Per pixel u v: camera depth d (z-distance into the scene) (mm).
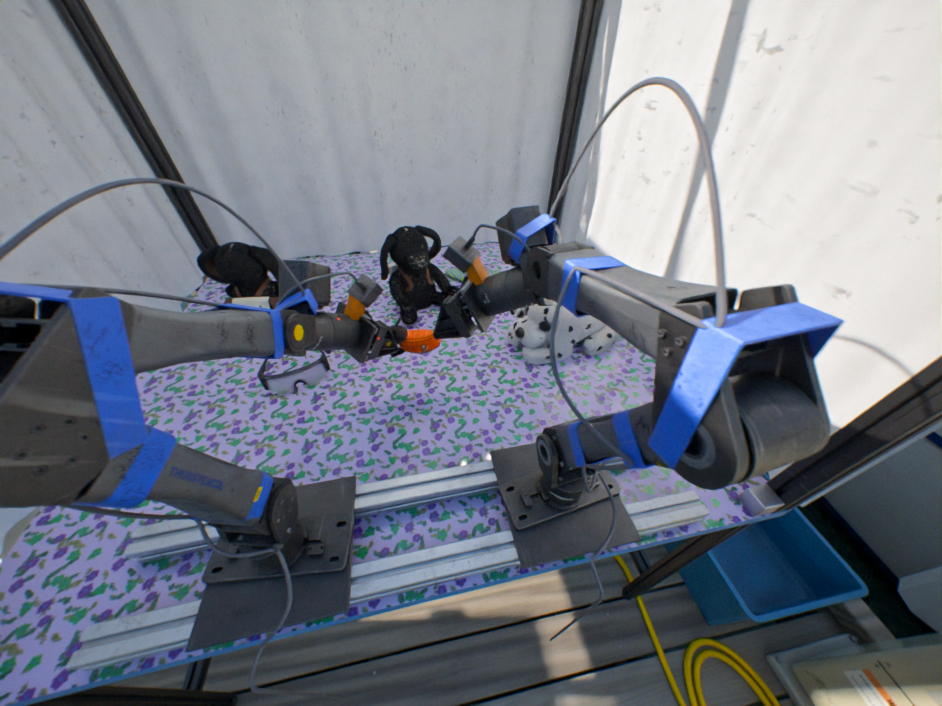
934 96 384
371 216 1189
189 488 283
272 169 1032
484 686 948
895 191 424
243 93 904
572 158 1157
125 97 832
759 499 555
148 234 913
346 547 477
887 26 412
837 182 473
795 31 504
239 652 996
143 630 427
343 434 678
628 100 850
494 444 665
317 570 456
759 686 958
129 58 829
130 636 423
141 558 501
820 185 491
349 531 492
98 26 774
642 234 867
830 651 989
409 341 655
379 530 546
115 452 219
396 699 928
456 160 1126
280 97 926
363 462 634
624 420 303
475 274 504
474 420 707
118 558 514
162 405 727
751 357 243
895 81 409
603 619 1061
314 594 444
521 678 961
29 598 478
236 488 337
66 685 415
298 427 689
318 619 429
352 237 1231
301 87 918
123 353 220
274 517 393
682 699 924
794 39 508
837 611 1054
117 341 216
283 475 613
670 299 231
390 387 772
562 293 313
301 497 538
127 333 222
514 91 1024
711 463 212
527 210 455
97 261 742
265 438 670
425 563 483
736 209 613
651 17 750
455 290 952
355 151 1044
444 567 474
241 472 344
